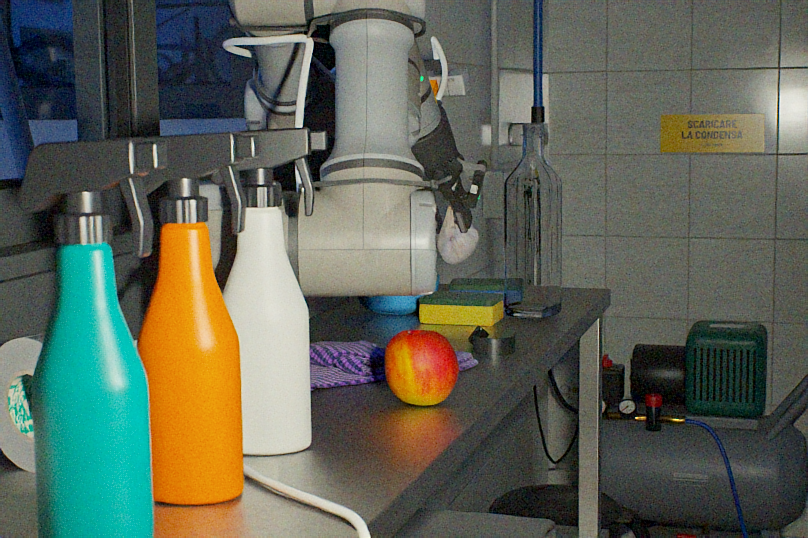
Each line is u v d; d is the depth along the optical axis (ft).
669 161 10.247
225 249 3.490
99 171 2.433
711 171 10.160
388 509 2.885
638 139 10.298
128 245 4.037
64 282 2.480
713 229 10.209
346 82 3.664
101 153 2.427
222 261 3.494
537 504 7.970
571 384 10.700
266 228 3.278
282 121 4.357
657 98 10.215
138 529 2.511
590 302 5.758
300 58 4.112
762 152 10.029
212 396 2.876
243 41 3.929
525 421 9.899
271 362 3.274
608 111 10.341
